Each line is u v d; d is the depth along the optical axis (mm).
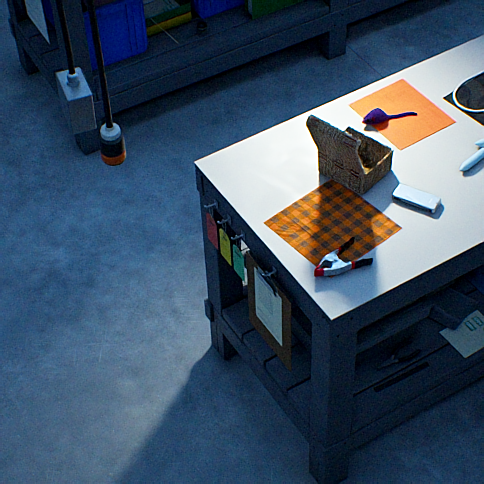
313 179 3280
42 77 5004
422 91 3527
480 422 3743
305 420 3458
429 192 3232
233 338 3733
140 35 4564
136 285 4182
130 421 3784
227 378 3890
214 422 3772
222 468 3653
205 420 3778
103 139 2532
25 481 3641
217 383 3877
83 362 3953
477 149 3345
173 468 3658
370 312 3022
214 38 4686
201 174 3334
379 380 3517
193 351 3971
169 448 3709
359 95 3523
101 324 4064
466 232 3124
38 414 3813
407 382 3506
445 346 3609
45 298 4152
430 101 3492
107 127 2516
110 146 2533
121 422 3782
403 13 5242
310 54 5060
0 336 4040
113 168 4603
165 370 3920
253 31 4711
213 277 3656
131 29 4521
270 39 4755
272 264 3146
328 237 3125
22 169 4614
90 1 2275
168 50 4645
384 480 3608
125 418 3792
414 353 3564
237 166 3325
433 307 3683
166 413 3801
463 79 3560
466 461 3646
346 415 3333
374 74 4954
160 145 4687
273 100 4857
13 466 3680
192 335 4019
